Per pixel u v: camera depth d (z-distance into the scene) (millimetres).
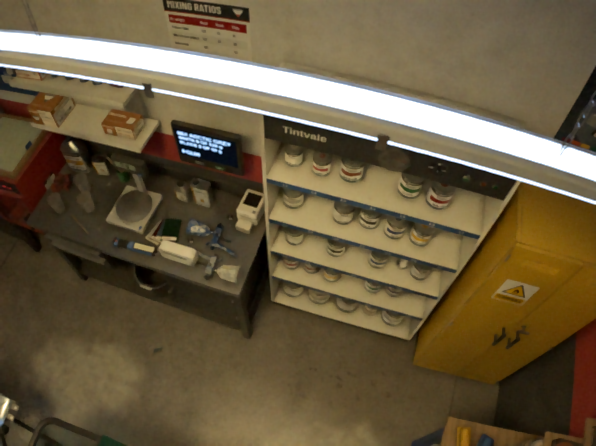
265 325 3309
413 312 2825
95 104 2520
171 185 2833
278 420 2941
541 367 2476
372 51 1709
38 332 3209
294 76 740
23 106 2764
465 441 2008
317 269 2932
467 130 683
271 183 2119
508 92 1646
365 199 2034
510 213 1842
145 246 2551
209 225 2678
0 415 2108
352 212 2286
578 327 2019
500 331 2295
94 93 2102
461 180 1712
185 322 3306
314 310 3272
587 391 1871
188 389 3039
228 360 3161
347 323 3296
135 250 2546
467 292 2214
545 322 2077
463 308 2209
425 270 2457
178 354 3173
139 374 3081
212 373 3107
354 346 3231
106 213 2713
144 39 1995
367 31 1640
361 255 2655
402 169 1745
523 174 671
